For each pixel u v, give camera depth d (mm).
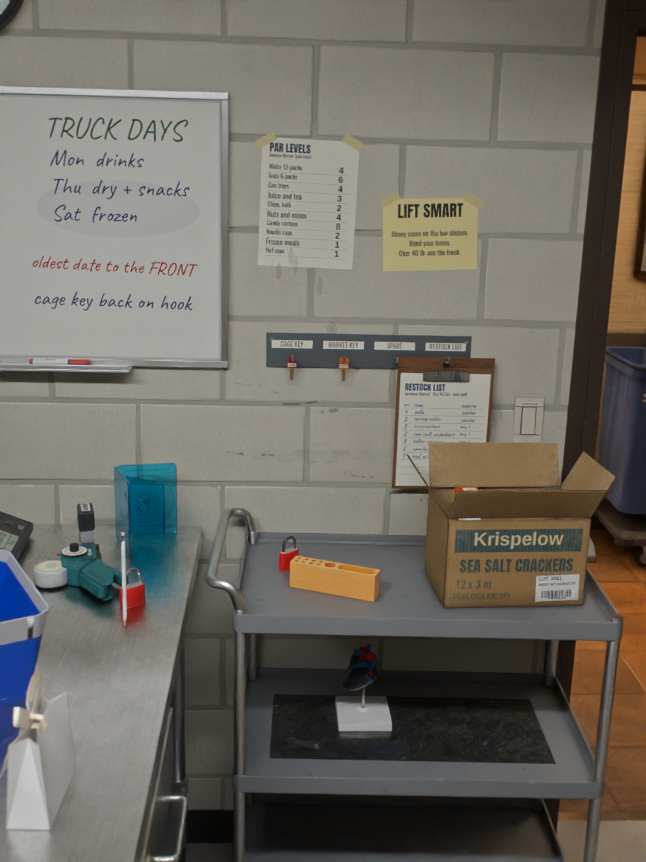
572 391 2352
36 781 1293
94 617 1901
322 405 2346
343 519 2420
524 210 2247
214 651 2498
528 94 2182
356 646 2510
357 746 2190
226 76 2146
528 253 2272
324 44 2140
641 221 4608
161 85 2145
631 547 4788
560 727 2287
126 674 1694
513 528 2017
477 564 2031
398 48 2147
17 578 1733
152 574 2104
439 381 2310
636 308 4739
